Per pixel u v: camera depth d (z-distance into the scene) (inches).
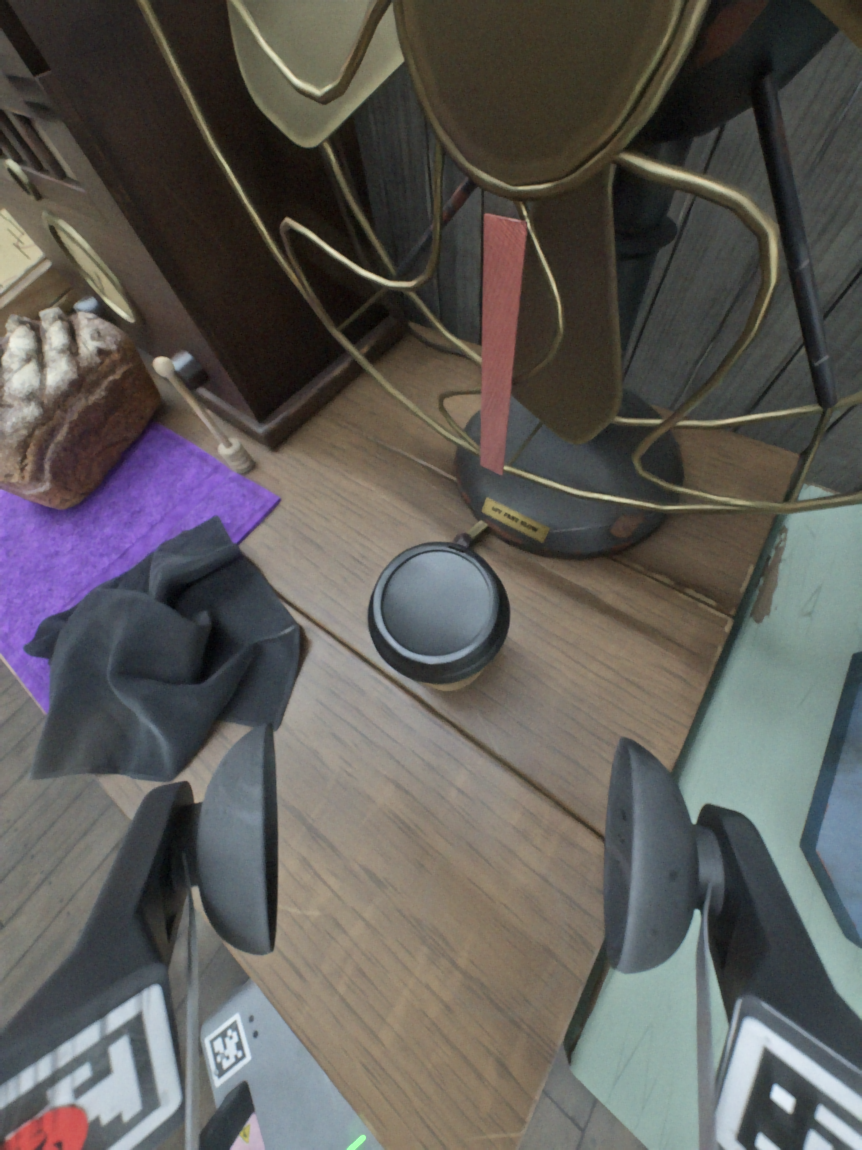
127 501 13.96
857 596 10.80
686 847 2.65
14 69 7.11
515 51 2.93
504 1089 6.92
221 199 9.82
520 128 3.28
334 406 15.33
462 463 12.34
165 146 8.58
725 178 9.80
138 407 14.85
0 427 11.28
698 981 2.37
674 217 10.89
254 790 2.72
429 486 13.07
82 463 13.40
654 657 9.89
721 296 11.62
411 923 8.06
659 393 14.93
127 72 7.67
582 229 4.93
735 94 4.65
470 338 18.14
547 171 3.41
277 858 3.69
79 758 9.71
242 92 9.11
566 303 5.74
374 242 8.06
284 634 10.60
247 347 12.25
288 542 12.64
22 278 17.03
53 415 12.13
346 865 8.61
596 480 10.43
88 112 7.54
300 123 5.55
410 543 12.15
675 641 10.01
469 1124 6.78
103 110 7.67
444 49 3.18
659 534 11.41
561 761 9.08
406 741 9.62
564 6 2.64
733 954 2.50
